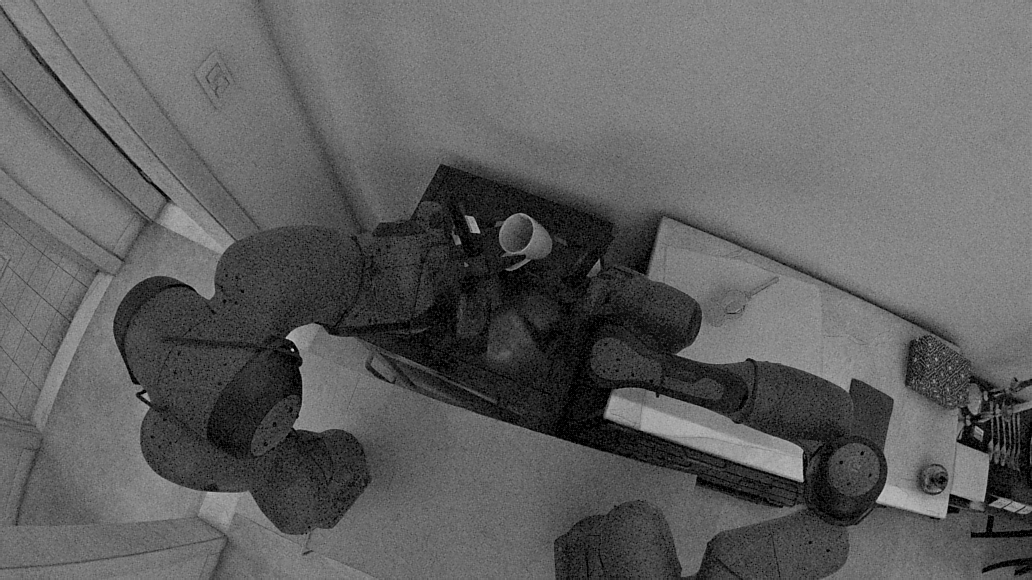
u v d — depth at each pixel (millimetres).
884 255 867
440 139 1152
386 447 973
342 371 1030
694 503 1645
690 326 718
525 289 1048
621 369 687
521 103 934
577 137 966
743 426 891
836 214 838
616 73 774
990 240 663
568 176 1101
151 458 366
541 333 1012
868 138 650
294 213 1388
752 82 672
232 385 343
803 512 525
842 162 721
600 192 1109
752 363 652
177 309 367
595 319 1823
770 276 1024
